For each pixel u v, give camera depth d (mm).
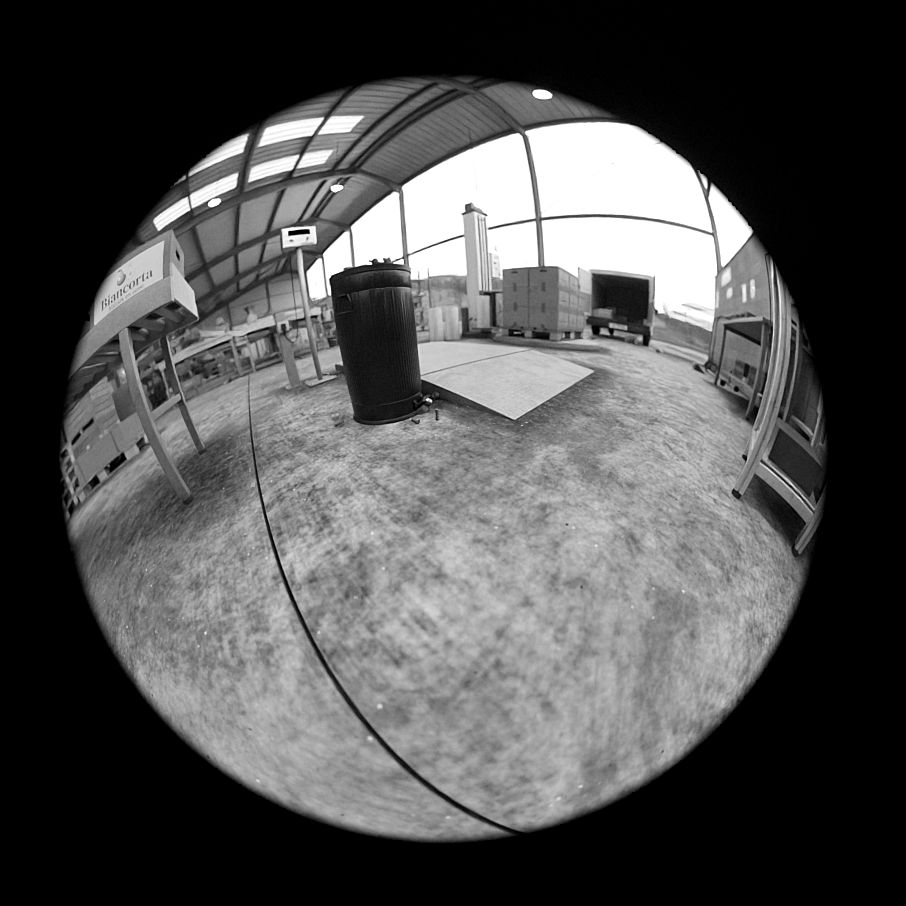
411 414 895
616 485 492
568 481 524
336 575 358
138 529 373
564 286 2186
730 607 163
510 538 408
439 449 684
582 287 4405
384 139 3334
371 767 110
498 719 169
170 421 1808
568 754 105
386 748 142
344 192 6768
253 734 101
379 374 766
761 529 238
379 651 253
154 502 504
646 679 154
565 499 476
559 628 260
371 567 373
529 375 1221
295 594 320
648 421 776
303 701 175
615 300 5917
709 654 126
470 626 282
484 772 107
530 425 779
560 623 266
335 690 199
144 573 255
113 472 775
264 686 177
